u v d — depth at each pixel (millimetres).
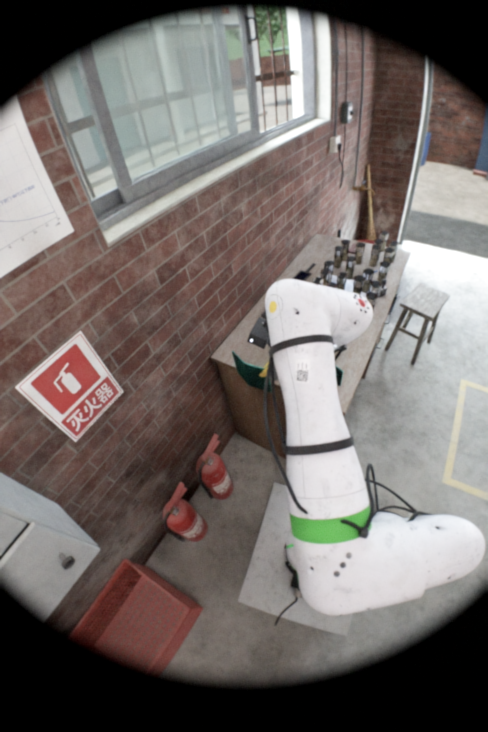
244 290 1383
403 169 2483
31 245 563
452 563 370
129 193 816
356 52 1599
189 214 925
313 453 421
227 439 1788
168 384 1116
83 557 671
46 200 557
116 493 1047
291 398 466
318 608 383
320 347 463
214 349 1322
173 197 894
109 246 725
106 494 1001
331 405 450
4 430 626
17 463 675
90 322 749
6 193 488
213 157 1050
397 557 377
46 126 500
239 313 1413
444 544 385
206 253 1061
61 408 747
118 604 1235
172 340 1054
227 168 1043
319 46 1330
